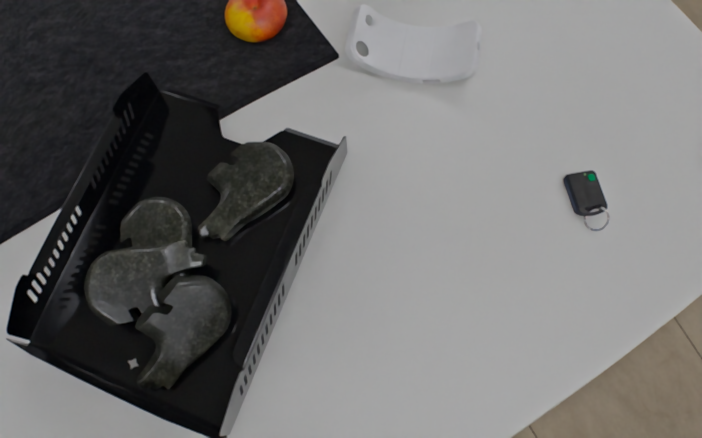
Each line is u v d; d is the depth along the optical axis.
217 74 0.701
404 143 0.666
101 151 0.592
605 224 0.609
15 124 0.681
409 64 0.694
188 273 0.596
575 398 1.271
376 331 0.588
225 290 0.599
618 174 0.649
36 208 0.639
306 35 0.720
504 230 0.626
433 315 0.593
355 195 0.643
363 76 0.701
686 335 1.316
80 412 0.560
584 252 0.615
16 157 0.664
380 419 0.556
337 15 0.737
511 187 0.645
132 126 0.652
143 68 0.707
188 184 0.641
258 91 0.690
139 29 0.730
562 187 0.644
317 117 0.681
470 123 0.675
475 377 0.570
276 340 0.586
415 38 0.708
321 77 0.701
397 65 0.693
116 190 0.641
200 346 0.560
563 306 0.594
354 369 0.575
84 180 0.582
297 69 0.701
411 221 0.631
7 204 0.641
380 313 0.595
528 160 0.657
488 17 0.733
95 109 0.686
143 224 0.598
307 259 0.617
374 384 0.569
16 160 0.662
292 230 0.558
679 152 0.659
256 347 0.535
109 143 0.595
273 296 0.537
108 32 0.730
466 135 0.669
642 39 0.721
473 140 0.667
